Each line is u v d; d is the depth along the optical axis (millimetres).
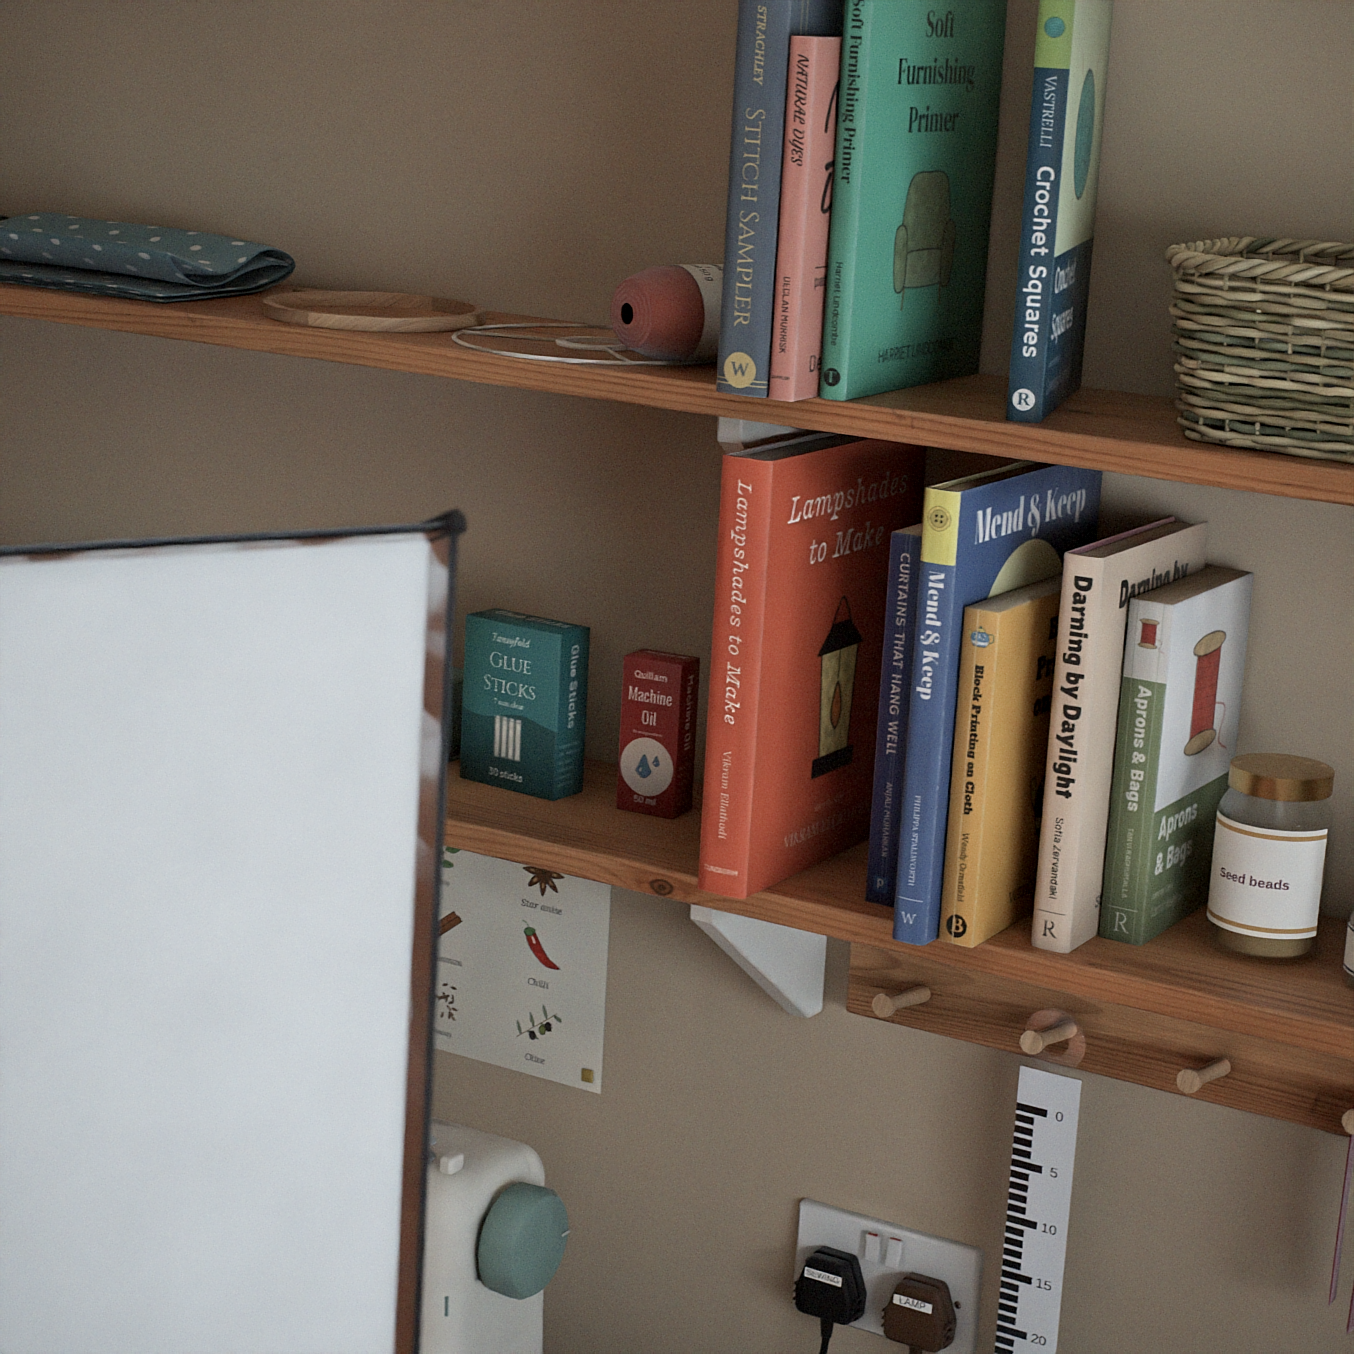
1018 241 1948
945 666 1768
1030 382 1756
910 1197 2121
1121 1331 2051
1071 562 1761
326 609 581
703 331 1900
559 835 1994
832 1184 2153
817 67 1751
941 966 2049
